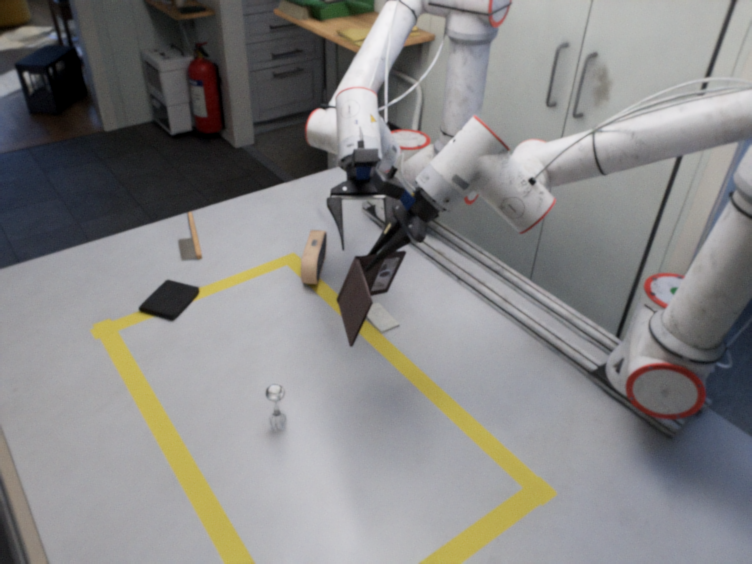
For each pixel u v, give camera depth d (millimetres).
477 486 1089
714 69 1390
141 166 3504
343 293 1083
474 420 1206
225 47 3375
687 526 1039
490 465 1125
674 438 1184
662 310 1040
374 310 1444
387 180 987
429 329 1411
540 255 2011
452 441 1165
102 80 3691
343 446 1149
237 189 3327
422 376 1295
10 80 4488
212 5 3348
